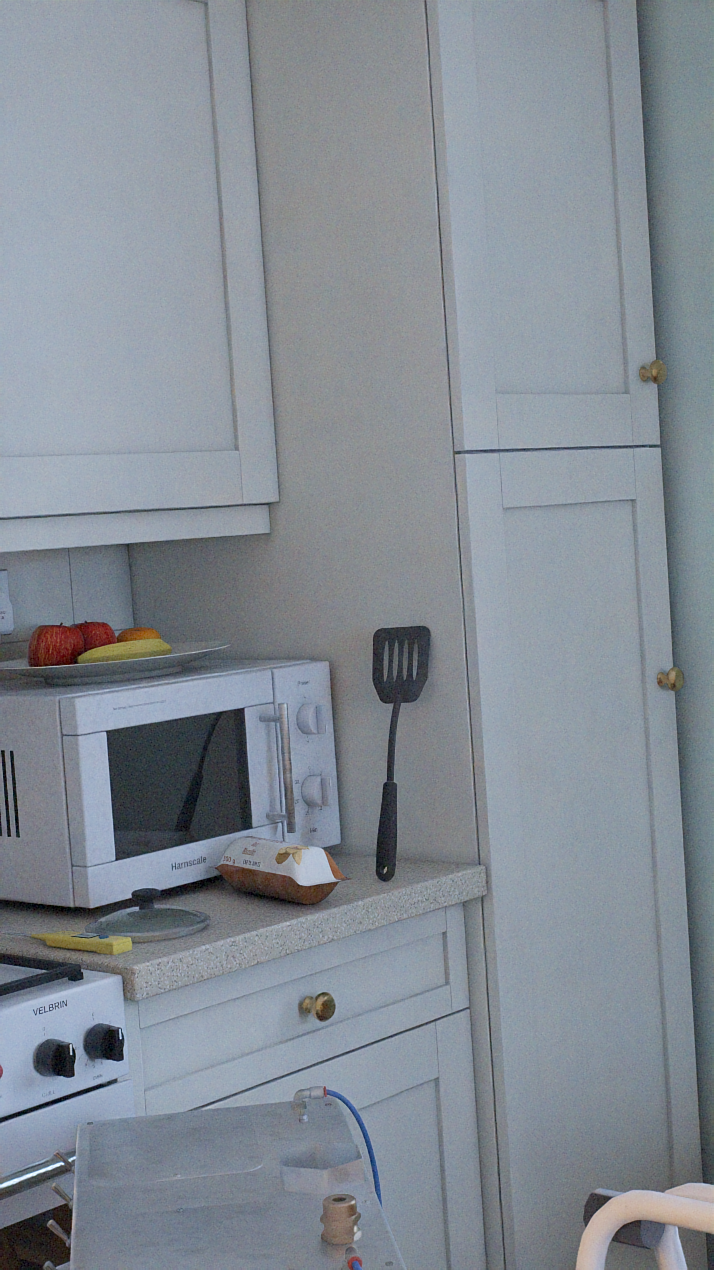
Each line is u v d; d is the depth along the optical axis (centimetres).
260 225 266.8
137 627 267.0
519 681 257.5
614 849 273.4
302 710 259.1
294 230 263.3
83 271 244.4
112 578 287.0
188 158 258.0
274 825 256.0
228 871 241.8
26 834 238.1
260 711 254.2
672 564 284.7
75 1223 153.7
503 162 256.1
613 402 273.0
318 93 258.5
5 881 241.4
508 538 256.0
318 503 264.7
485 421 251.4
